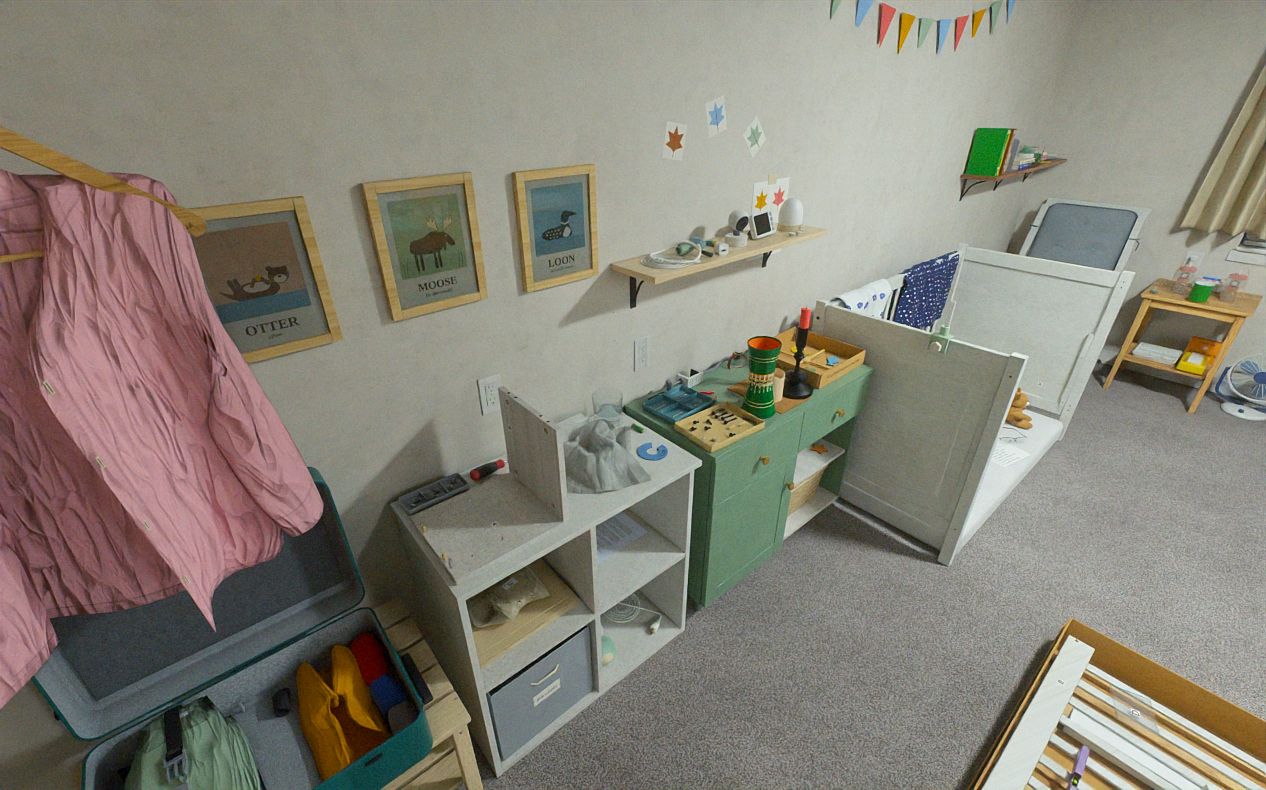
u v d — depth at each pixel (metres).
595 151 1.489
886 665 1.829
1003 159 2.932
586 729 1.663
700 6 1.536
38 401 0.743
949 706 1.705
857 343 2.207
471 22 1.178
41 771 1.169
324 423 1.286
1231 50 2.922
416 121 1.180
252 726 1.214
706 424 1.778
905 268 2.995
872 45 2.098
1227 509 2.462
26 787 1.162
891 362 2.119
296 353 1.193
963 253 3.026
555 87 1.351
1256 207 3.017
